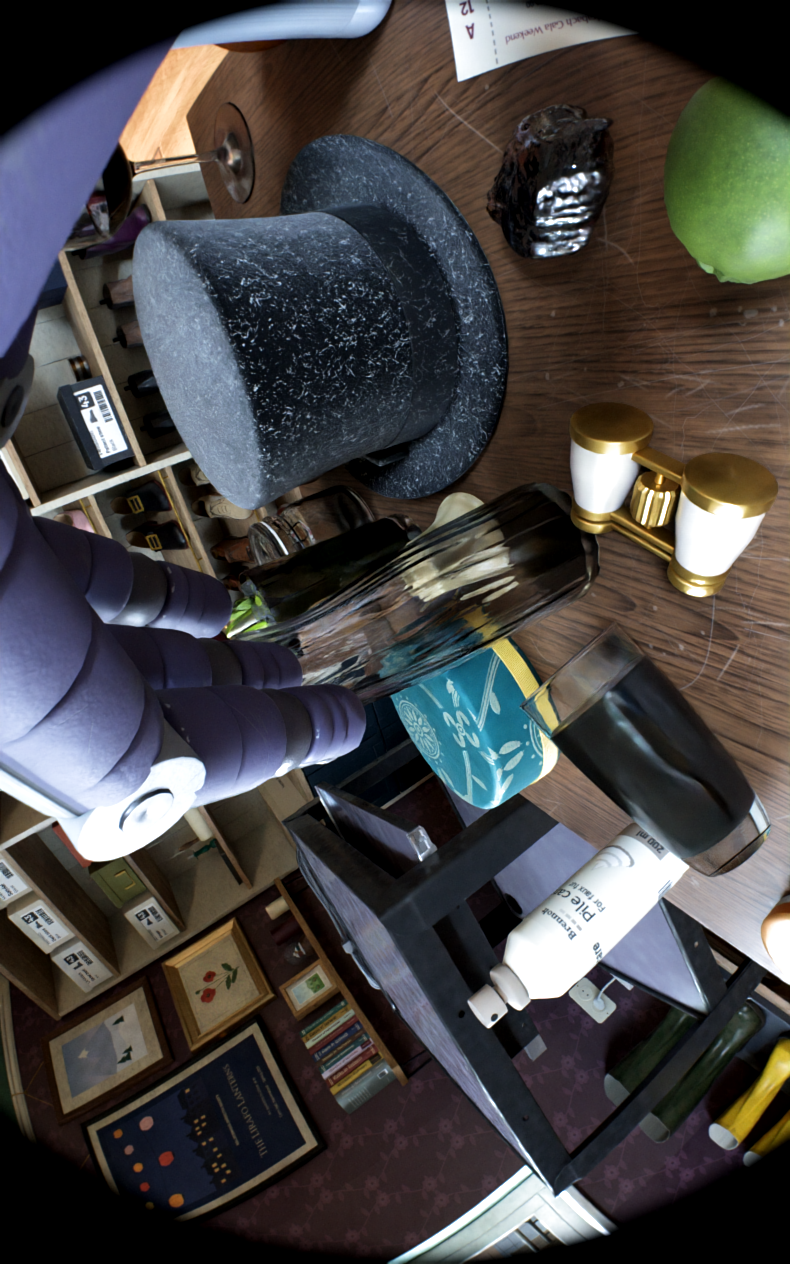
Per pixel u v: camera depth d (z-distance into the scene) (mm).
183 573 114
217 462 368
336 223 311
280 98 356
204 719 71
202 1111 1563
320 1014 1805
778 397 204
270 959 2028
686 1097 1217
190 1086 1641
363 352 303
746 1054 1362
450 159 274
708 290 206
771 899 324
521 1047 752
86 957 1906
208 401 324
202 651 98
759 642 261
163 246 277
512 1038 749
